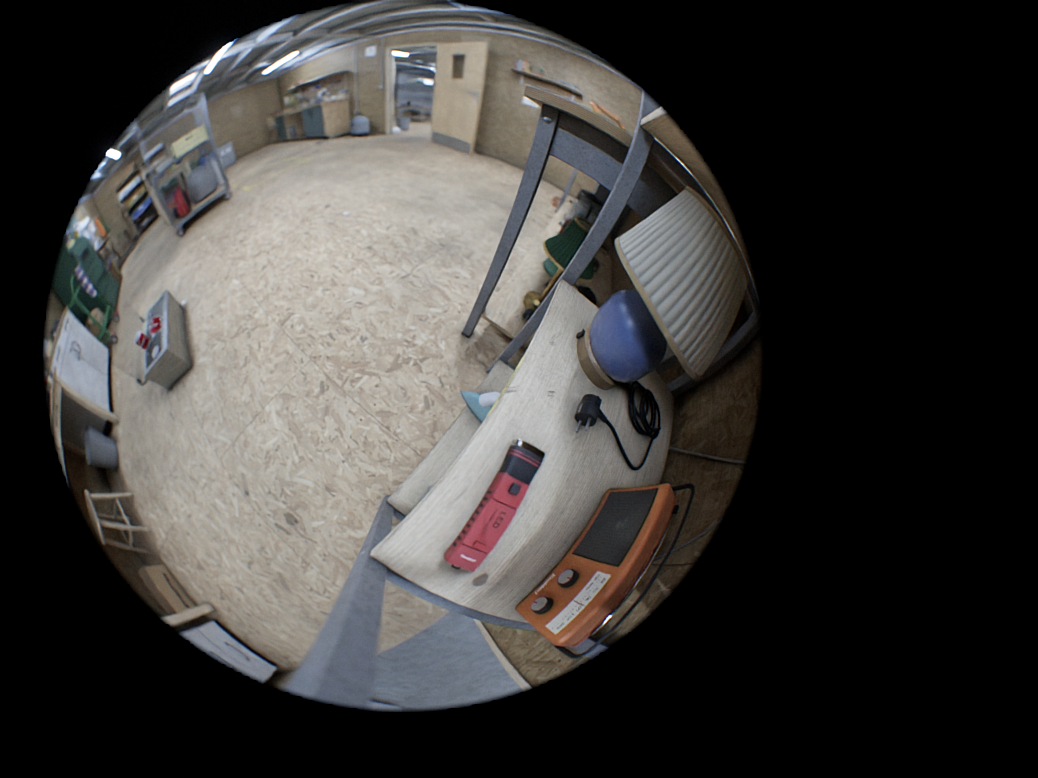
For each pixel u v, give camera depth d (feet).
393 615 1.392
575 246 1.544
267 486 2.093
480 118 5.812
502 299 2.599
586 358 0.922
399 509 1.740
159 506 1.536
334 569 1.697
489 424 0.851
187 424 2.293
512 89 3.546
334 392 2.640
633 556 0.214
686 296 0.262
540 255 3.074
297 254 3.720
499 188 5.402
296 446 2.339
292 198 4.905
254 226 4.343
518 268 2.877
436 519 0.691
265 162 7.863
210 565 1.330
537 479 0.743
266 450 2.286
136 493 1.434
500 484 0.679
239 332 2.983
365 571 0.492
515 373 0.950
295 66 4.423
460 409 2.583
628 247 0.472
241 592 1.229
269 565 1.594
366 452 2.354
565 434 0.820
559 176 5.997
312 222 4.211
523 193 1.187
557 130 0.638
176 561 1.077
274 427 2.417
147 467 1.795
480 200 4.829
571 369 0.959
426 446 2.397
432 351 2.898
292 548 1.769
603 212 0.721
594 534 0.496
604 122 0.316
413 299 3.251
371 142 7.967
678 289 0.287
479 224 4.245
